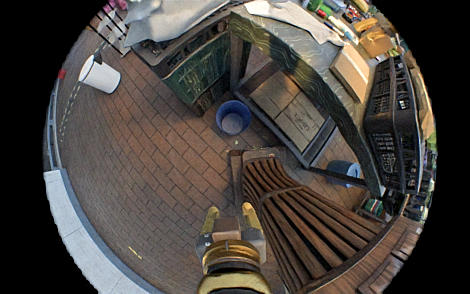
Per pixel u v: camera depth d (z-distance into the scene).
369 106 0.295
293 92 1.052
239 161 1.042
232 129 1.156
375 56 0.281
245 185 0.898
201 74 0.589
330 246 0.188
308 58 0.285
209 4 0.250
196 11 0.244
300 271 0.166
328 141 1.111
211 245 0.122
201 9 0.249
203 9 0.257
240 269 0.132
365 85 0.282
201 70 0.552
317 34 0.274
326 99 0.339
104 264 0.672
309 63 0.285
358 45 0.305
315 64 0.287
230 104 0.941
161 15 0.181
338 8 0.240
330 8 0.281
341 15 0.293
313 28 0.272
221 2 0.284
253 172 0.847
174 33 0.272
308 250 0.190
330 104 0.340
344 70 0.271
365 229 0.162
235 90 1.006
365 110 0.309
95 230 1.016
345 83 0.284
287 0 0.270
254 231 0.151
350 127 0.333
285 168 1.075
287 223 0.307
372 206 1.097
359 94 0.279
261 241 0.131
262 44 0.340
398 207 0.977
